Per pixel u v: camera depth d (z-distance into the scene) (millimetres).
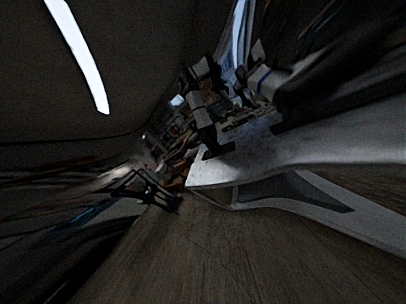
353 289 425
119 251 1445
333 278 435
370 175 554
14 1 1056
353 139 167
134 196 797
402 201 497
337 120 202
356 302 419
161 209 1492
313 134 197
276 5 1603
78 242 1725
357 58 184
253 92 2199
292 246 475
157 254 924
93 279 1415
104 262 1516
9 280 1577
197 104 342
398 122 169
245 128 459
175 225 1014
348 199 435
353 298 421
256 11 1610
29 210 1650
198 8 1648
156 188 1247
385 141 156
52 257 1654
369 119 183
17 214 1626
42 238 1645
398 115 176
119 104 1719
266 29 1631
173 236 916
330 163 154
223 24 1656
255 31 1665
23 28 1117
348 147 160
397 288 420
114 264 1319
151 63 1512
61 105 1535
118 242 1664
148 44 1389
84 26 1155
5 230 1593
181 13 1527
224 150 418
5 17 1086
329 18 1165
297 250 468
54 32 1142
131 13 1231
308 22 1682
